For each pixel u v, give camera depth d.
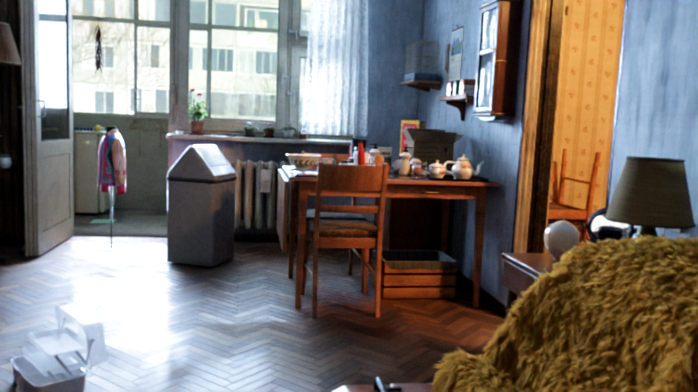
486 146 3.797
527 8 3.274
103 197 6.196
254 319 3.246
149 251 4.731
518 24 3.340
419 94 5.346
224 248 4.430
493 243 3.651
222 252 4.405
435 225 4.376
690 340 1.067
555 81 3.294
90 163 6.132
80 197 6.158
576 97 4.364
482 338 3.109
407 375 2.609
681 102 2.083
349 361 2.734
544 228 3.391
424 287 3.785
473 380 1.558
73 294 3.544
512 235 3.391
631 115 2.355
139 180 6.810
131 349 2.761
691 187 2.026
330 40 4.929
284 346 2.879
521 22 3.343
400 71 5.302
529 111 3.284
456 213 4.316
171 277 4.007
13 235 4.767
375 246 3.373
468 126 4.120
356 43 5.001
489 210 3.724
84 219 5.989
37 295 3.494
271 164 5.058
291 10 5.225
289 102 5.319
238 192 5.042
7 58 4.255
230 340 2.926
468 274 4.052
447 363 1.715
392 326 3.232
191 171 4.239
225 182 4.367
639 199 1.854
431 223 4.369
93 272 4.045
